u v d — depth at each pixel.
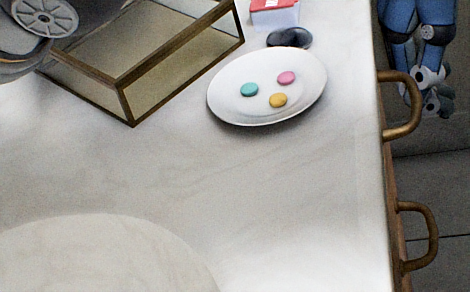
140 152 0.724
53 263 0.719
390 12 0.981
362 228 0.602
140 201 0.680
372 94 0.706
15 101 0.826
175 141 0.723
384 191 0.636
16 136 0.784
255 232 0.625
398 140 1.799
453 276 1.573
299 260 0.595
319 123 0.696
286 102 0.720
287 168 0.666
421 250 1.635
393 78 0.898
